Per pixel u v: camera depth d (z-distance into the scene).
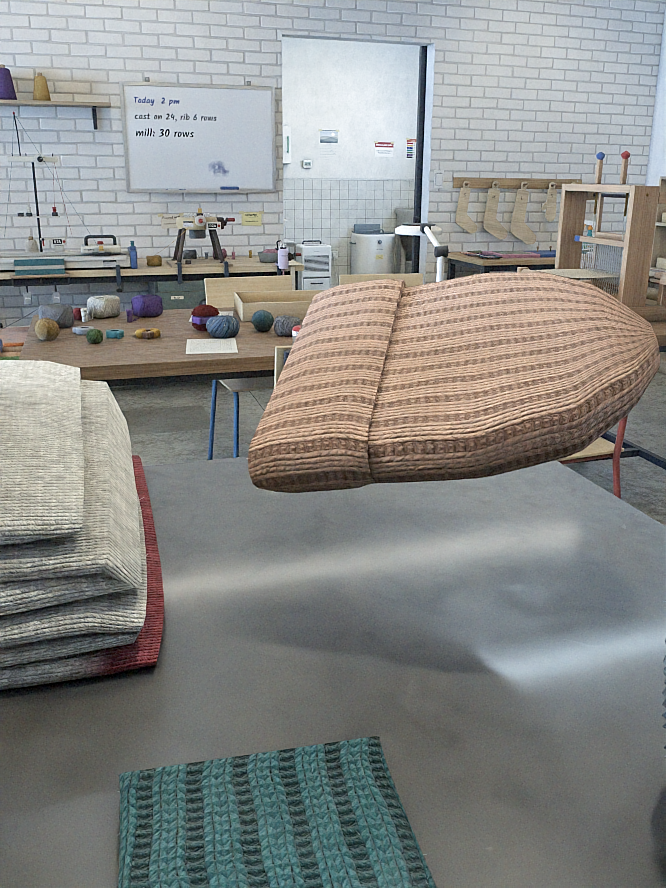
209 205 4.888
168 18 4.506
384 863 0.256
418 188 5.386
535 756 0.317
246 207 4.959
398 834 0.267
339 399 0.416
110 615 0.364
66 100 4.478
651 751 0.320
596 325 0.430
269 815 0.274
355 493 0.581
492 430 0.371
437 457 0.377
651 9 5.349
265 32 4.681
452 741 0.325
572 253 3.147
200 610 0.422
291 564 0.474
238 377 2.302
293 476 0.397
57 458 0.404
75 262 4.200
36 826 0.279
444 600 0.435
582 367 0.397
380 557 0.483
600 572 0.467
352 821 0.272
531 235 5.534
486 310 0.470
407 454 0.382
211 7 4.554
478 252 5.319
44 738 0.324
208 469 0.626
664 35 5.410
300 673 0.369
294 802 0.280
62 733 0.327
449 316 0.477
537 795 0.296
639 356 0.404
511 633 0.403
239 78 4.716
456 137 5.219
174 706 0.345
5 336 3.138
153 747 0.320
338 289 0.538
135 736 0.326
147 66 4.550
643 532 0.520
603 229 5.752
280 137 4.891
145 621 0.390
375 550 0.492
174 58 4.579
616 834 0.278
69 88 4.465
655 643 0.395
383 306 0.502
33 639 0.351
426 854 0.262
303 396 0.428
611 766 0.311
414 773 0.307
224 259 4.670
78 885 0.256
